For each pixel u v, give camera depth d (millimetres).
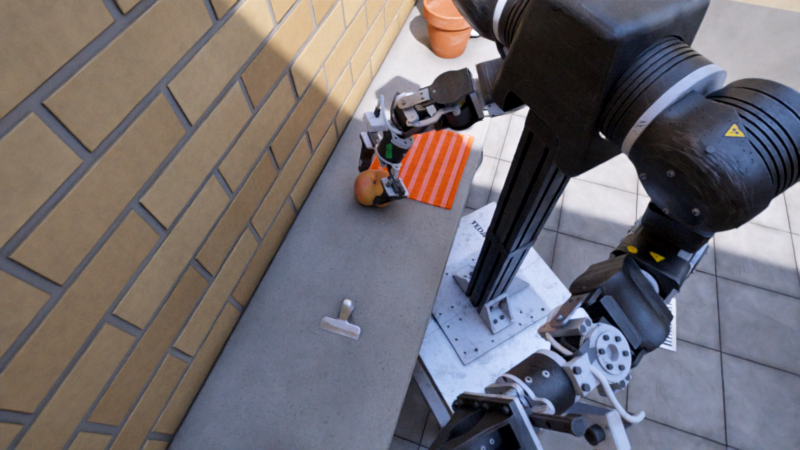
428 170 953
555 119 415
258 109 654
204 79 518
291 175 822
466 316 976
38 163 355
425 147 990
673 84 327
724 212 308
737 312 1476
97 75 384
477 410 363
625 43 324
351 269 827
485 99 660
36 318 395
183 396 670
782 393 1333
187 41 475
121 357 513
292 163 812
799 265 1572
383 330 762
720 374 1365
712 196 305
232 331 772
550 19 365
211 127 554
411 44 1202
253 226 737
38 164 355
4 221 342
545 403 336
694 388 1343
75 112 374
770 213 1696
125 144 433
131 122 437
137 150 450
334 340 752
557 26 361
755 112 301
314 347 746
